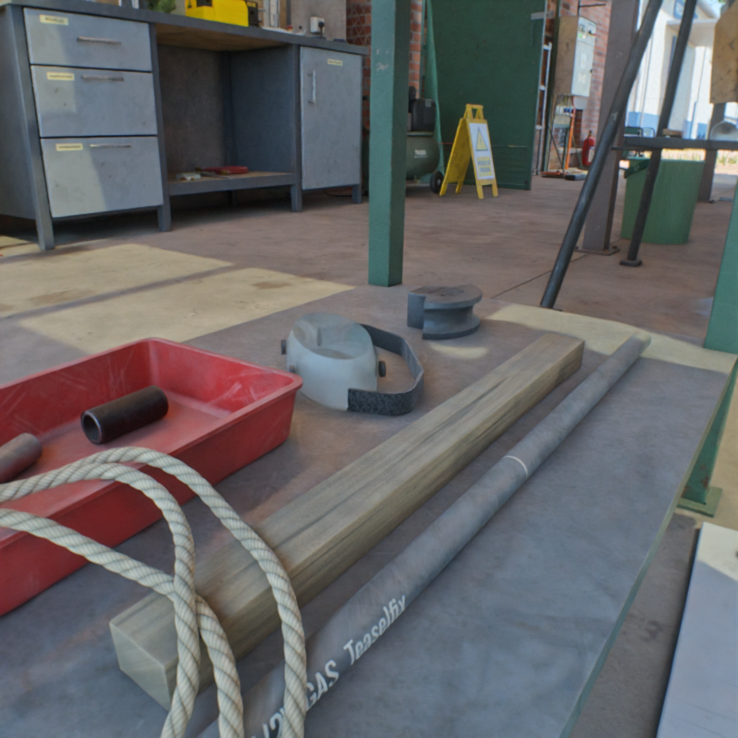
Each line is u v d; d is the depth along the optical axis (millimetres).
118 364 507
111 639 280
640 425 497
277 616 285
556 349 579
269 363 616
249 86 3238
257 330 715
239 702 217
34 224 2698
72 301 1566
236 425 398
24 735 231
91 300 1577
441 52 4701
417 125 4050
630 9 1997
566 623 294
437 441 406
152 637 244
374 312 791
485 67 4496
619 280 1876
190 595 248
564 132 8021
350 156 3464
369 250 919
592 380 531
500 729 240
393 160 856
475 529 346
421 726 241
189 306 1532
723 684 476
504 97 4464
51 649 272
